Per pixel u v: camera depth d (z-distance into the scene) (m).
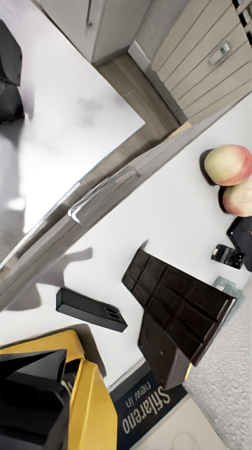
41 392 0.052
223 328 0.379
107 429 0.172
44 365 0.074
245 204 0.263
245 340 0.327
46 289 0.228
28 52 0.166
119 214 0.247
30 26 0.160
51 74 0.180
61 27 0.712
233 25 0.514
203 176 0.291
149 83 1.043
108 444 0.163
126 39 0.803
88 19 0.578
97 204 0.435
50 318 0.238
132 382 0.323
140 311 0.298
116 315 0.249
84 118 0.207
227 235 0.347
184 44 0.671
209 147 0.285
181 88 0.877
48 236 0.656
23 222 0.207
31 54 0.167
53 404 0.051
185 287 0.152
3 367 0.071
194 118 0.997
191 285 0.149
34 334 0.233
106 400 0.192
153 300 0.182
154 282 0.196
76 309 0.201
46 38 0.169
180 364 0.212
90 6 0.549
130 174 0.494
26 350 0.212
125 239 0.258
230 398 0.265
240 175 0.234
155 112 1.103
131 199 0.249
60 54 0.178
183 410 0.241
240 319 0.369
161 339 0.238
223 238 0.344
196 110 0.938
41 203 0.211
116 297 0.273
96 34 0.643
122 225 0.252
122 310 0.283
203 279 0.345
